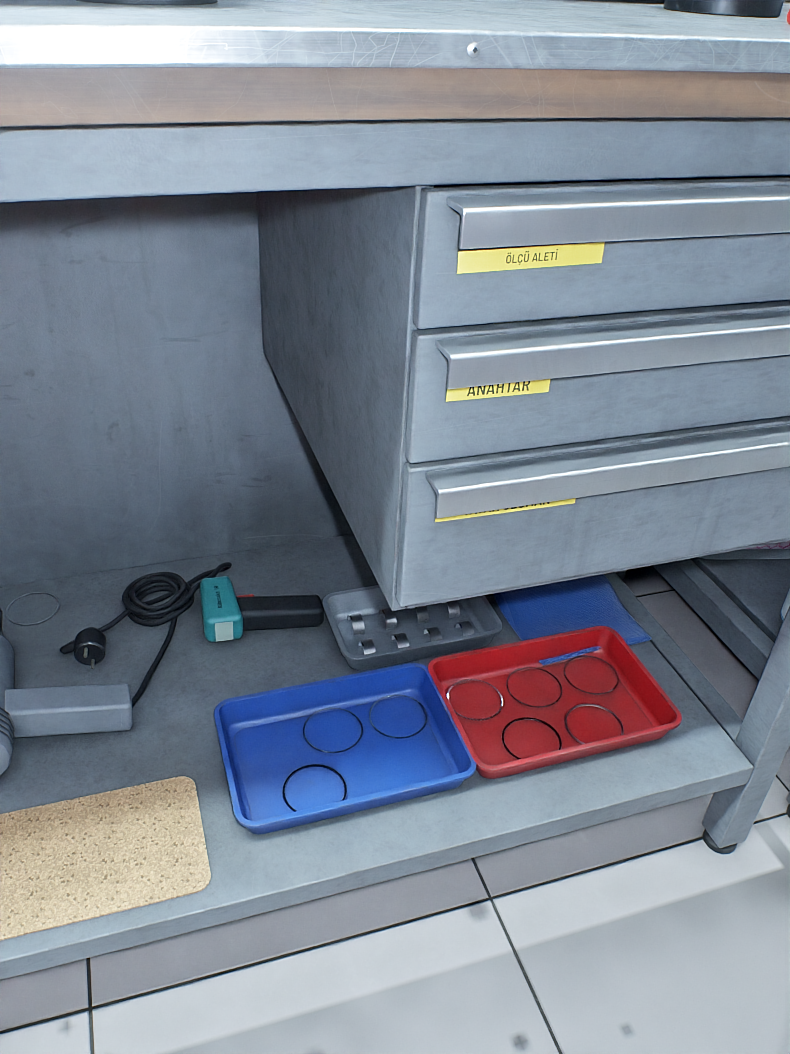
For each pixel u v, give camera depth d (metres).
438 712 0.974
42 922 0.766
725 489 0.682
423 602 0.650
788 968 0.934
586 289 0.540
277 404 1.149
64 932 0.762
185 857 0.827
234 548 1.260
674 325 0.564
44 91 0.368
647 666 1.078
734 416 0.640
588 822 0.906
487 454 0.598
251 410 1.143
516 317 0.536
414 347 0.531
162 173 0.431
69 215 0.941
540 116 0.440
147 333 1.041
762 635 1.143
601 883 1.013
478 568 0.647
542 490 0.588
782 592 1.214
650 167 0.511
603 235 0.493
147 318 1.031
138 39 0.366
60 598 1.142
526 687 1.037
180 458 1.150
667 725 0.950
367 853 0.842
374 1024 0.870
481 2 0.618
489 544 0.637
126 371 1.060
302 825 0.866
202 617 1.122
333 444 0.770
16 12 0.399
